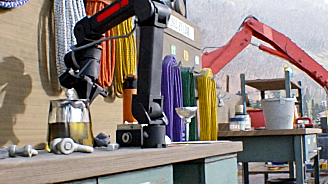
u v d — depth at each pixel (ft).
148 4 4.396
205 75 9.432
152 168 4.024
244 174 14.006
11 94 4.774
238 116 11.668
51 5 5.503
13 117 4.783
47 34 5.403
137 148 4.549
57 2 5.384
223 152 5.839
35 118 5.116
